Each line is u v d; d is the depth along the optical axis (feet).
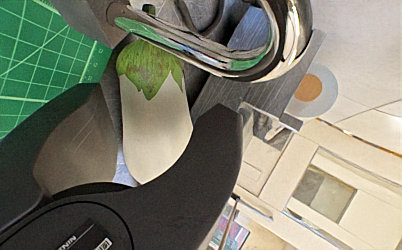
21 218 0.216
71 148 0.342
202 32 0.833
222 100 1.004
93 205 0.225
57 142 0.305
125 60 0.470
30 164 0.252
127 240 0.205
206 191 0.246
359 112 1.913
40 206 0.228
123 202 0.230
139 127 0.544
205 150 0.293
